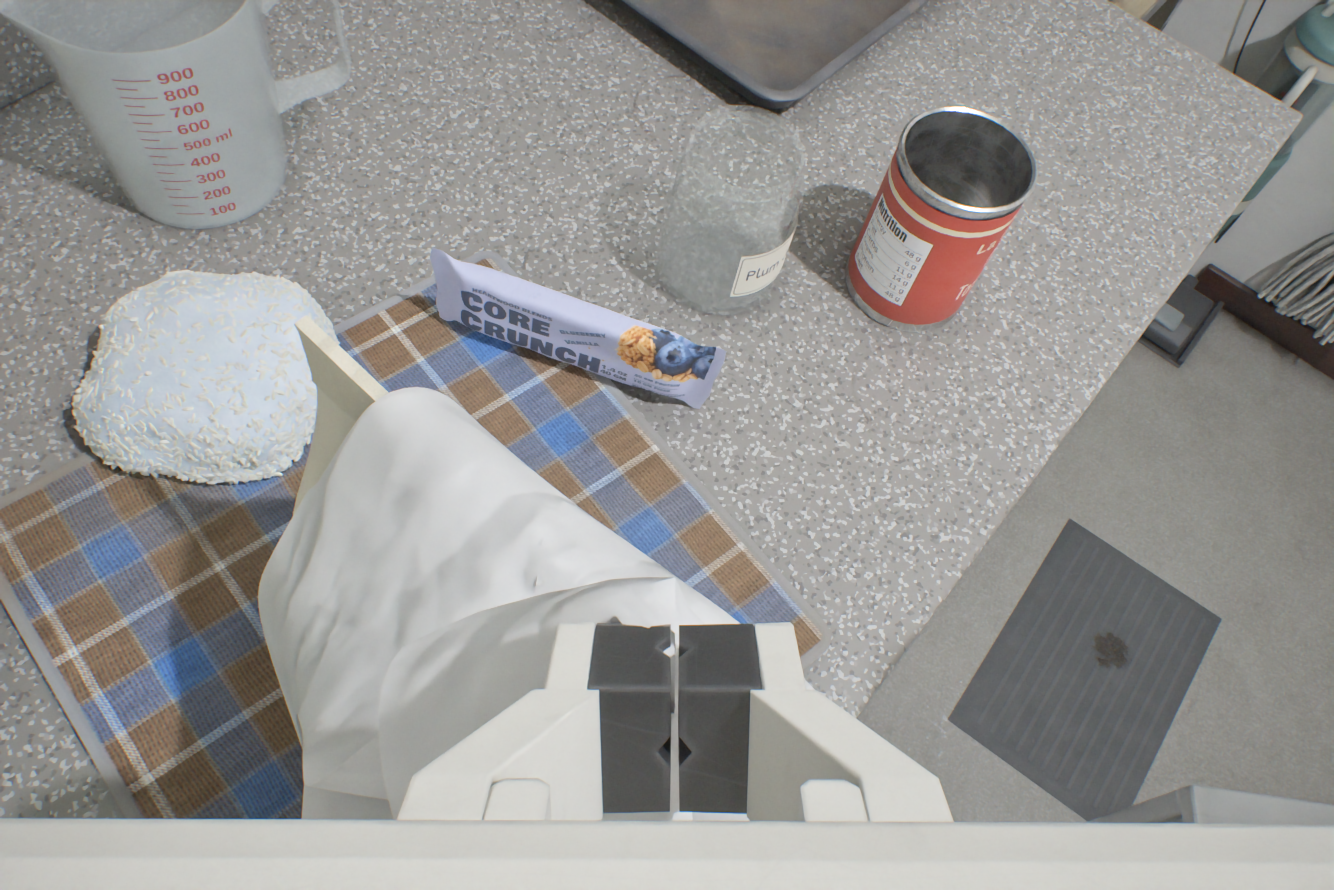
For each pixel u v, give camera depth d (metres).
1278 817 0.676
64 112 0.640
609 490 0.556
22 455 0.530
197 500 0.525
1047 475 1.673
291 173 0.638
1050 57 0.776
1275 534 1.672
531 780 0.104
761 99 0.701
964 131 0.587
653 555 0.541
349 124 0.662
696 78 0.720
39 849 0.085
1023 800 1.417
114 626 0.491
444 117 0.675
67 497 0.518
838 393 0.608
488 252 0.622
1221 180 0.734
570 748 0.117
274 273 0.601
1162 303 0.673
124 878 0.081
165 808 0.456
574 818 0.121
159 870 0.082
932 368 0.625
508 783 0.103
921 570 0.560
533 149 0.671
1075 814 1.416
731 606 0.532
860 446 0.593
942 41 0.770
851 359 0.621
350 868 0.082
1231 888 0.080
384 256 0.616
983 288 0.660
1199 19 1.604
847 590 0.549
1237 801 0.678
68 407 0.546
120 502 0.520
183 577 0.506
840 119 0.718
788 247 0.601
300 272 0.604
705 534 0.550
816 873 0.082
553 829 0.087
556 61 0.712
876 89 0.737
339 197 0.633
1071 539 1.616
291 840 0.086
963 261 0.579
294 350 0.533
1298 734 1.511
